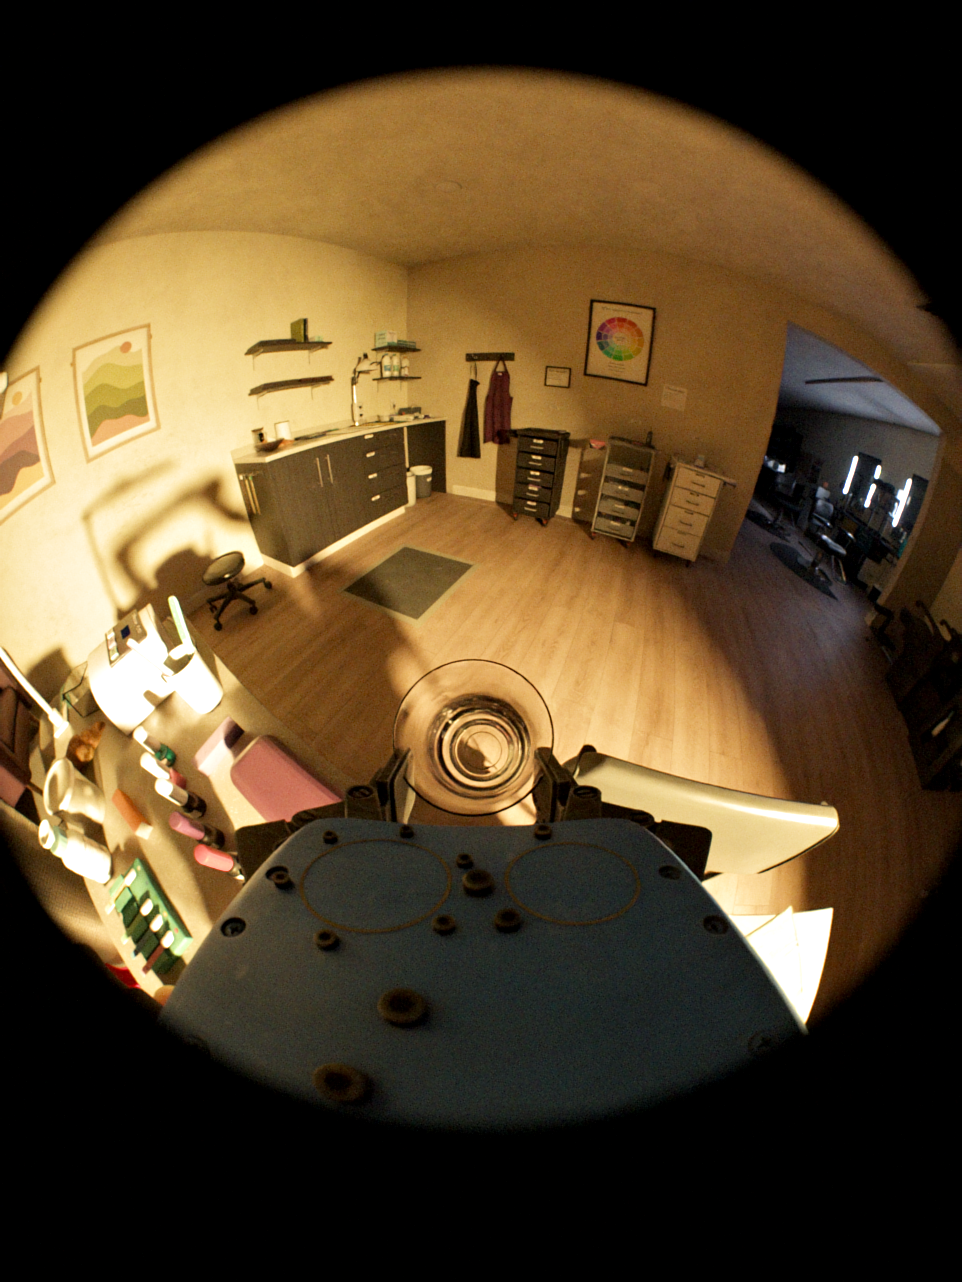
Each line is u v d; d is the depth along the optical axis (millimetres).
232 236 562
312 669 1357
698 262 1083
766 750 990
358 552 2289
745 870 229
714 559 2515
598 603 1872
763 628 1708
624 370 1997
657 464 2344
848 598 2170
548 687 1354
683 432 2076
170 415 1032
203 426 1285
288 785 249
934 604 968
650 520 2658
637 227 935
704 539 2483
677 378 1836
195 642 454
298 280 1246
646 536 2749
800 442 4428
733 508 2189
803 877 458
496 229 1294
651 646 1573
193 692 318
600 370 2085
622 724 1190
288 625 1592
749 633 1664
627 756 1068
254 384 1479
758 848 197
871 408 1553
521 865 50
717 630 1687
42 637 490
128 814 158
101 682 232
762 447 1768
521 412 2620
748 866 221
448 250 1668
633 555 2430
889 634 1569
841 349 813
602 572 2176
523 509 2728
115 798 162
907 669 886
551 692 1332
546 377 2322
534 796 130
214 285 755
